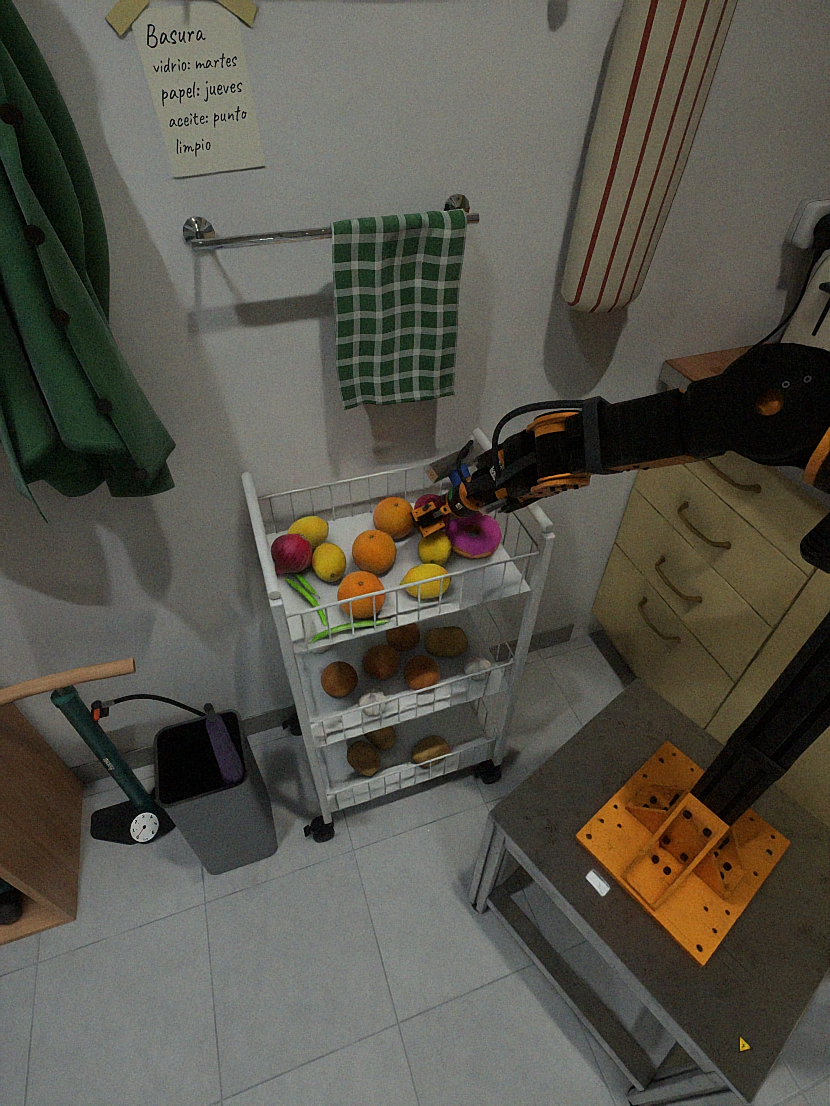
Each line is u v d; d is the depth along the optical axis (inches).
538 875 35.89
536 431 26.44
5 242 22.86
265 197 29.95
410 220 30.67
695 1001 30.77
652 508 52.89
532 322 39.93
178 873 51.97
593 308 37.12
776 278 44.35
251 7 25.07
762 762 26.84
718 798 30.29
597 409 23.79
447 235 31.62
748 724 26.56
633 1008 45.45
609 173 31.67
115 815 54.86
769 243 42.03
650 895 33.65
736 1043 29.57
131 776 50.93
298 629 36.89
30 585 40.69
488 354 40.47
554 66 30.30
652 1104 38.71
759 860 35.32
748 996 30.94
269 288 32.92
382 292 32.70
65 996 45.70
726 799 29.86
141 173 27.65
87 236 27.82
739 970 31.74
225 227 30.24
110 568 41.94
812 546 19.76
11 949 47.85
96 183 27.35
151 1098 41.62
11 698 39.96
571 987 41.88
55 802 50.65
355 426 40.79
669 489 50.18
